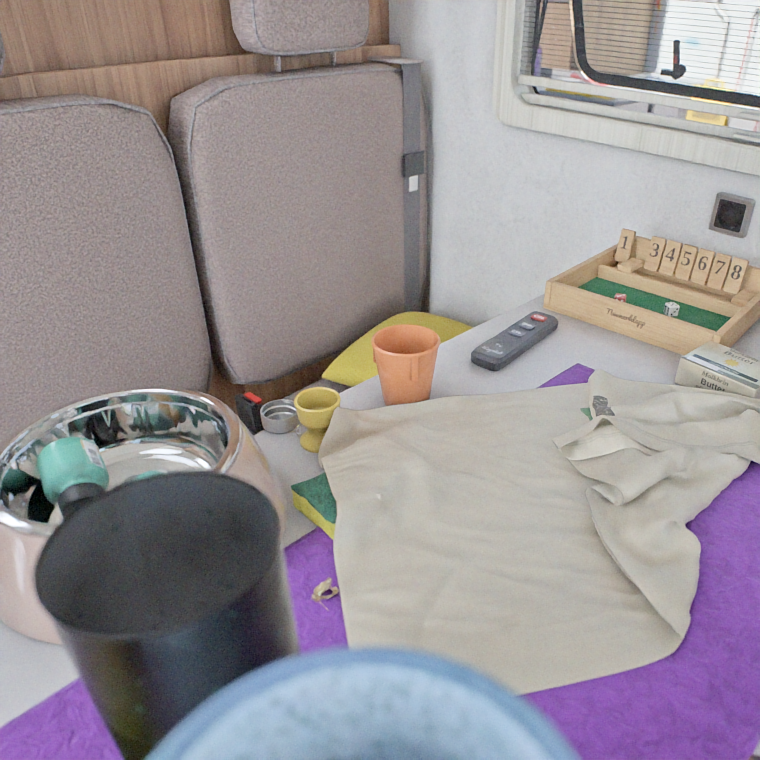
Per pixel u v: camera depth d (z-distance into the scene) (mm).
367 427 702
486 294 1444
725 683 461
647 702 448
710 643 489
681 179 1057
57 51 902
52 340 940
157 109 1008
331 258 1278
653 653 477
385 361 691
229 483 319
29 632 469
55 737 411
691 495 593
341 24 1086
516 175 1262
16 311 887
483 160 1298
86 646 246
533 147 1212
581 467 651
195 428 603
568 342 886
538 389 777
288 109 1075
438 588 524
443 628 492
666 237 1117
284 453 667
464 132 1299
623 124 1062
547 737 176
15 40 859
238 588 366
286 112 1074
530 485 632
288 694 193
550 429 709
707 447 681
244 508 325
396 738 216
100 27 929
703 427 699
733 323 855
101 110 869
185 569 353
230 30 1074
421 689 199
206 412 587
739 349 888
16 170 817
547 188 1230
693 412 731
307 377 1493
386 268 1403
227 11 1057
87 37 922
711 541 579
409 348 747
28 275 880
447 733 207
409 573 536
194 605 370
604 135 1091
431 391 772
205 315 1160
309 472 643
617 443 660
